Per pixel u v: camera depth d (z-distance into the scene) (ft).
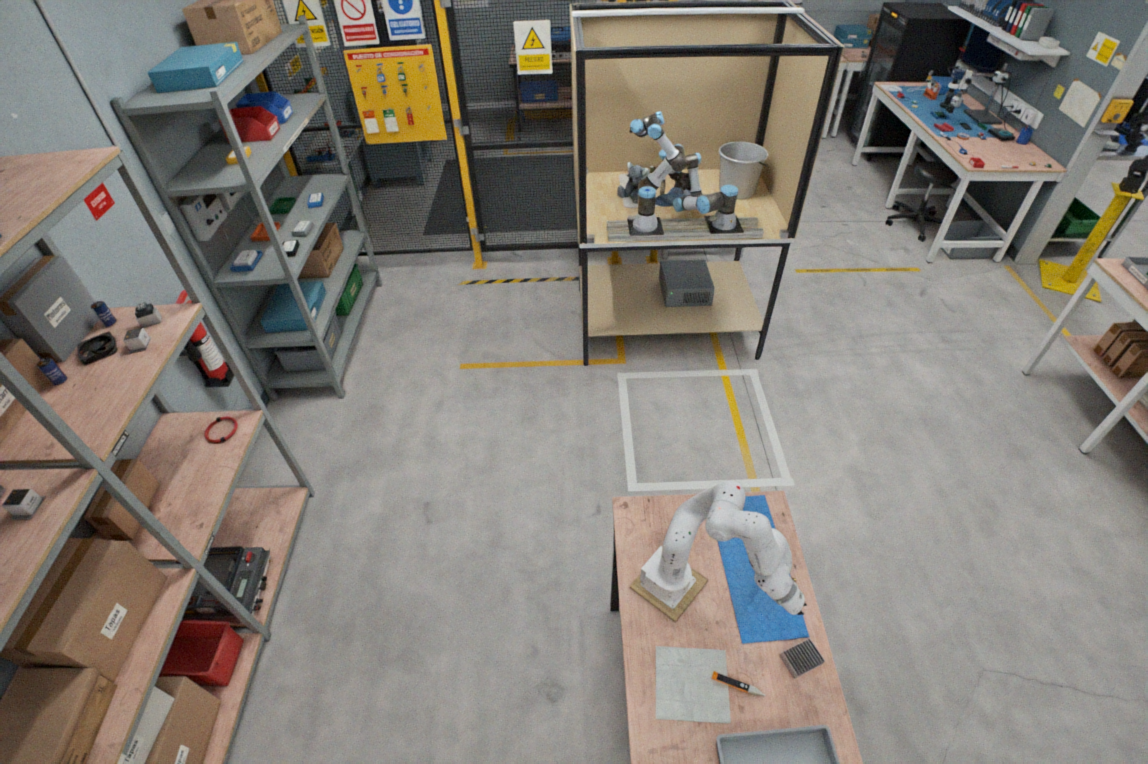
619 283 13.172
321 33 11.038
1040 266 14.570
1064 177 12.970
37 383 6.179
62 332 6.527
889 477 10.325
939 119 14.859
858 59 18.240
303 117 10.421
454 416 11.614
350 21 10.908
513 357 12.723
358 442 11.224
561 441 11.115
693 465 10.650
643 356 12.634
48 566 4.905
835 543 9.481
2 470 5.470
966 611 8.597
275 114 10.144
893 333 12.955
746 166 10.722
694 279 12.452
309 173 14.102
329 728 7.766
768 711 5.257
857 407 11.481
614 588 8.285
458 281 14.681
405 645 8.548
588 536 9.730
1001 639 8.281
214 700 7.545
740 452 10.817
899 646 8.295
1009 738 7.384
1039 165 13.043
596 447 10.995
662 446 10.967
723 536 4.917
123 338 6.812
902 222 16.165
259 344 10.928
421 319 13.703
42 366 6.082
